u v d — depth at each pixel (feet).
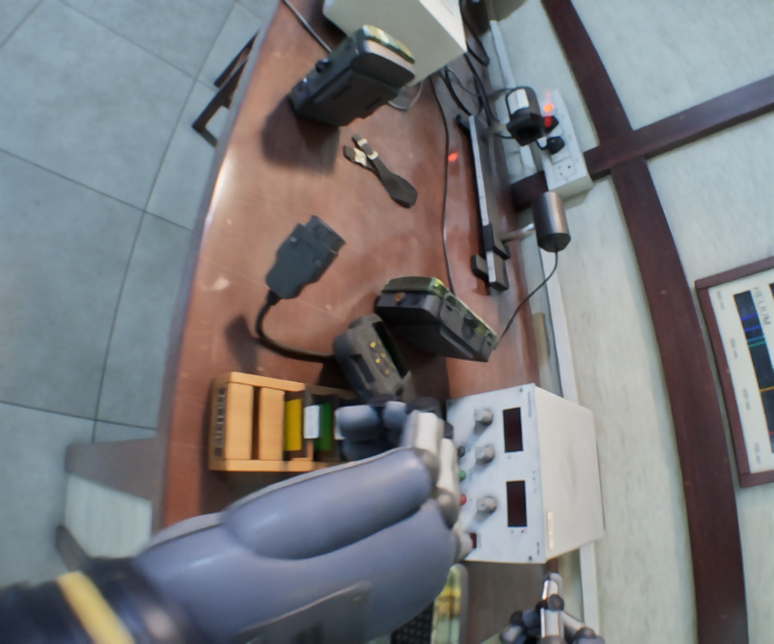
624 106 2.866
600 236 2.724
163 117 3.800
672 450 2.062
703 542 1.745
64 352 2.605
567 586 2.149
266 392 0.975
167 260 3.551
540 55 3.570
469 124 2.780
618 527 2.101
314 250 1.019
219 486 0.897
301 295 1.288
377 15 1.756
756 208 2.101
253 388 0.982
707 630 1.562
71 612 0.192
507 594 1.676
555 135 2.963
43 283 2.576
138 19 3.681
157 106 3.758
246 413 0.914
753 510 1.696
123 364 2.982
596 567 2.083
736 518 1.687
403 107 2.144
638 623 1.833
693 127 2.397
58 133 2.844
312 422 0.929
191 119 4.091
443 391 1.743
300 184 1.410
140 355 3.125
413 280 1.463
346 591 0.326
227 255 1.105
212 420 0.927
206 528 0.302
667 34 2.770
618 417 2.313
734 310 2.034
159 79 3.824
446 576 0.434
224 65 4.633
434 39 1.902
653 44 2.832
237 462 0.853
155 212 3.546
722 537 1.696
